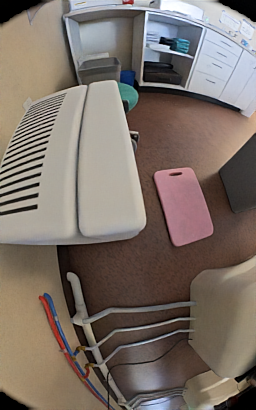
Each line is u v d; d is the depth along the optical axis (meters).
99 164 0.113
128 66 0.853
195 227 0.573
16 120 0.229
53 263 0.412
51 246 0.428
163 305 0.481
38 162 0.114
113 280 0.529
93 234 0.101
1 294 0.140
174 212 0.590
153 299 0.505
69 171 0.113
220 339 0.221
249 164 0.428
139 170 0.675
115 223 0.100
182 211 0.592
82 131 0.127
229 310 0.244
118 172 0.111
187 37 0.320
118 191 0.106
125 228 0.101
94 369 0.285
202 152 0.731
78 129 0.133
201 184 0.665
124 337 0.439
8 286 0.172
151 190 0.646
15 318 0.141
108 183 0.108
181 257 0.561
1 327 0.088
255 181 0.412
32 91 0.257
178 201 0.605
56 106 0.145
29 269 0.271
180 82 0.797
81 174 0.111
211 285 0.387
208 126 0.821
